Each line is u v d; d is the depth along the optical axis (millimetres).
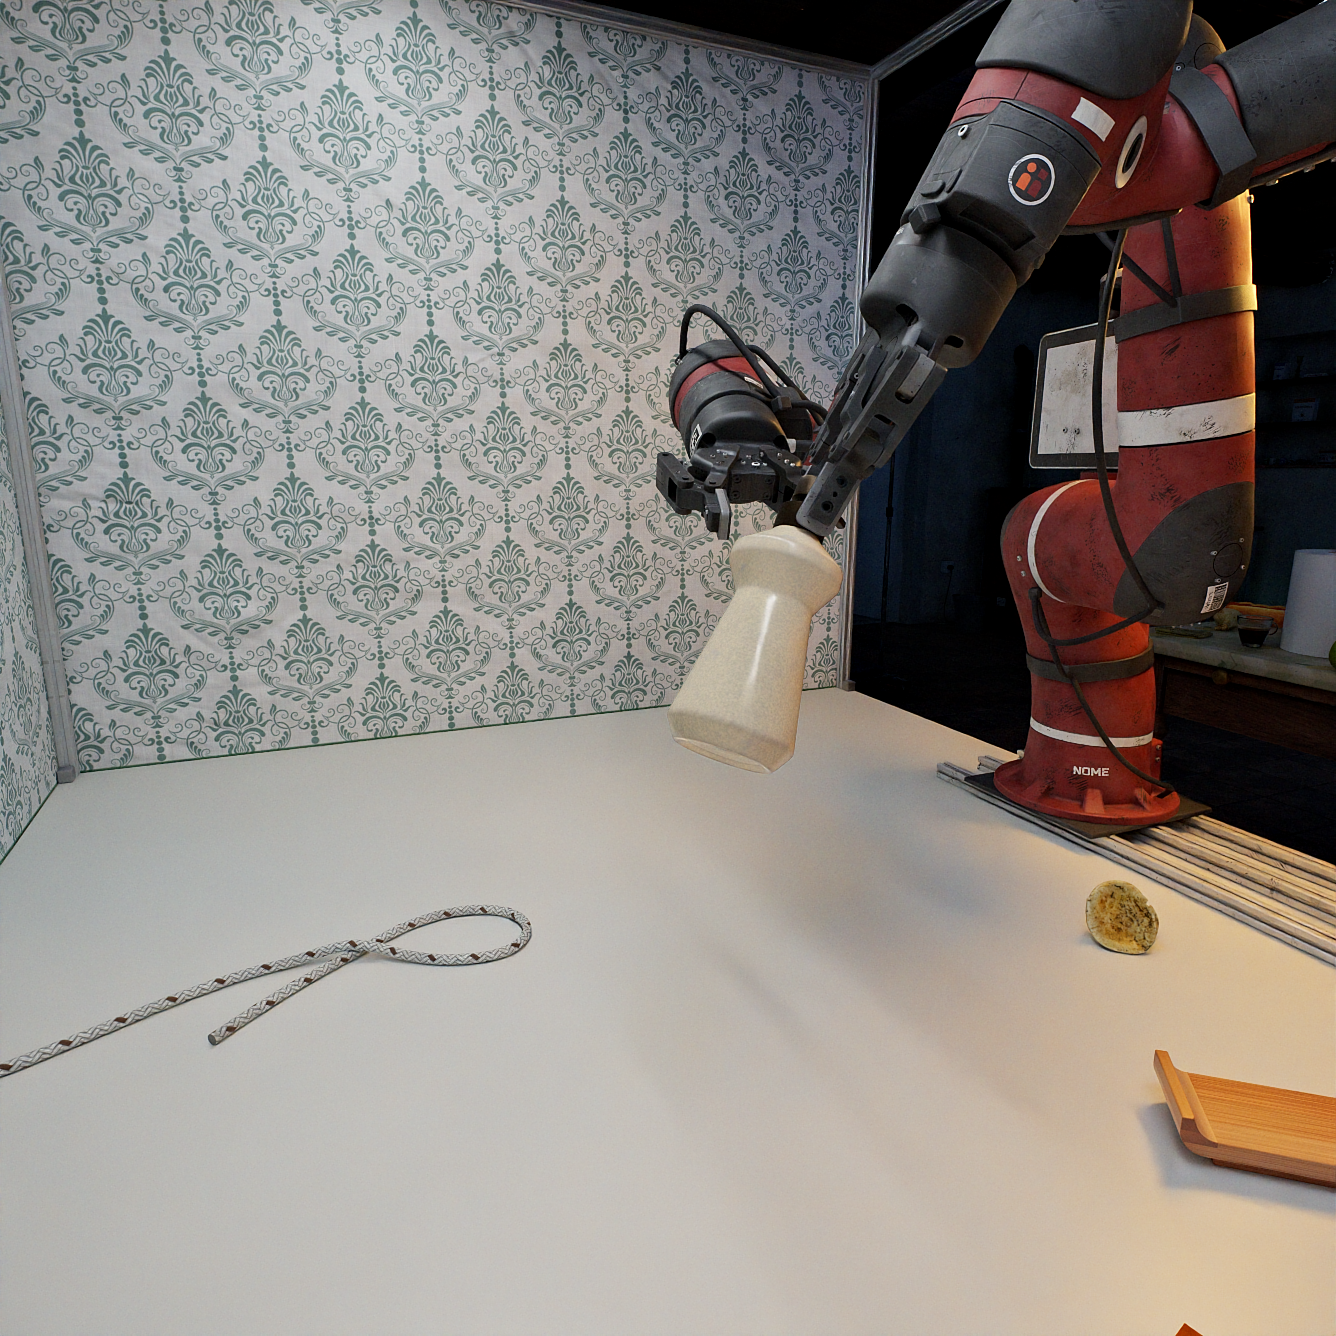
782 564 476
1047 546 902
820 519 484
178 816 1061
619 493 1443
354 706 1340
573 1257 472
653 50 1323
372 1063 624
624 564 1472
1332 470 5178
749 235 1444
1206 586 776
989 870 928
